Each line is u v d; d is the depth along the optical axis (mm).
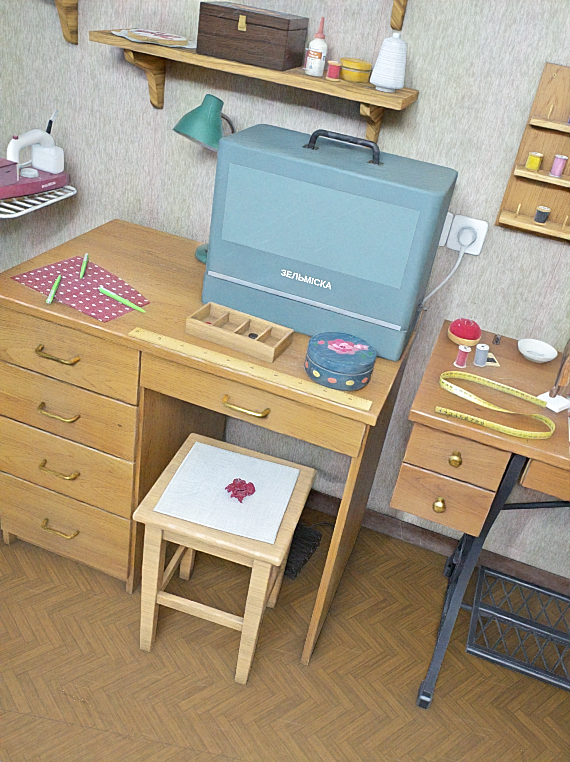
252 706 1589
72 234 2056
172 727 1517
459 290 1751
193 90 1746
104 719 1509
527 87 1504
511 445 1292
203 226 1905
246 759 1483
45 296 1485
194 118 1532
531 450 1283
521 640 1707
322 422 1351
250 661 1585
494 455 1340
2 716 1479
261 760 1486
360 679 1693
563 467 1277
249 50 1483
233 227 1458
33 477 1698
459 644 1830
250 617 1511
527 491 1942
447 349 1570
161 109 1795
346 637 1792
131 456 1559
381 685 1688
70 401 1545
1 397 1611
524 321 1732
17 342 1518
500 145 1572
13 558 1841
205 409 1915
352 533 1840
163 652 1672
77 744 1454
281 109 1695
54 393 1550
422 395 1379
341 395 1323
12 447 1675
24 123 1944
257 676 1656
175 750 1475
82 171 1951
